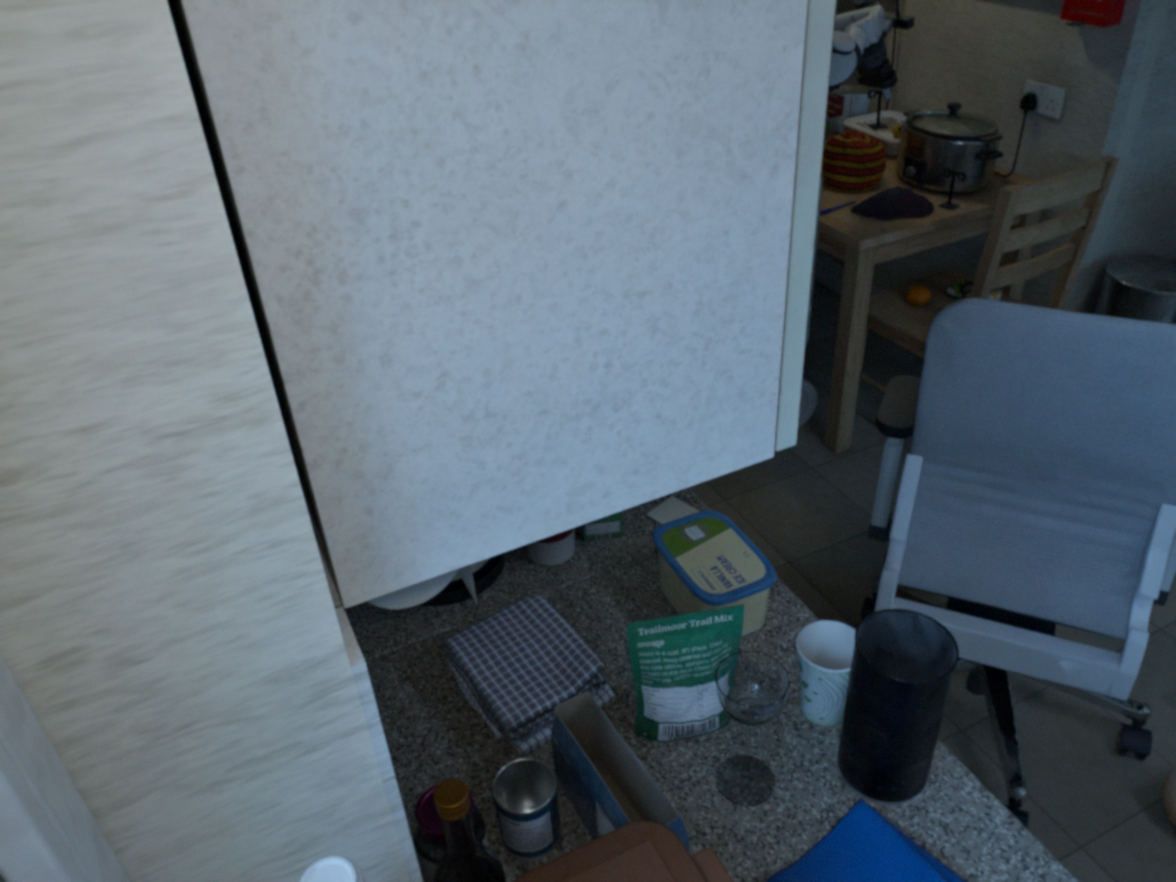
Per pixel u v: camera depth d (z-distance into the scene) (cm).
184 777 50.1
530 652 116.6
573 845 102.3
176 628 45.4
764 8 48.1
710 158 51.0
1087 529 178.2
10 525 39.4
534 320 51.2
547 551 137.2
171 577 43.9
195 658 46.7
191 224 36.7
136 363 38.4
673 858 81.2
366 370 48.2
